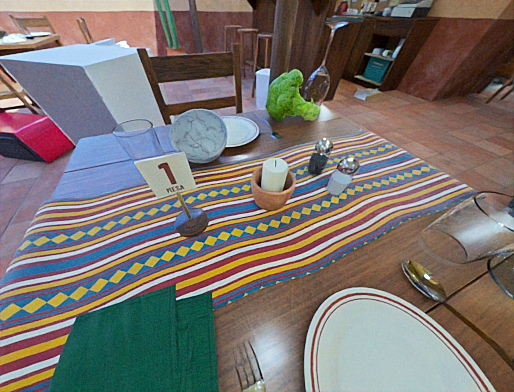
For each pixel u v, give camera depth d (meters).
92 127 1.044
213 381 0.170
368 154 0.436
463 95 2.870
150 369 0.174
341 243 0.272
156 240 0.273
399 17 2.511
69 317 0.205
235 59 0.724
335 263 0.252
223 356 0.184
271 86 0.484
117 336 0.190
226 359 0.183
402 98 2.800
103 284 0.230
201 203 0.325
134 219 0.299
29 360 0.179
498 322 0.206
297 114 0.541
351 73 3.272
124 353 0.181
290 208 0.319
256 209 0.316
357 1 3.242
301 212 0.313
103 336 0.190
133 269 0.243
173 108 0.765
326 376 0.166
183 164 0.200
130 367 0.175
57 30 2.770
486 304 0.219
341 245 0.269
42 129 1.489
